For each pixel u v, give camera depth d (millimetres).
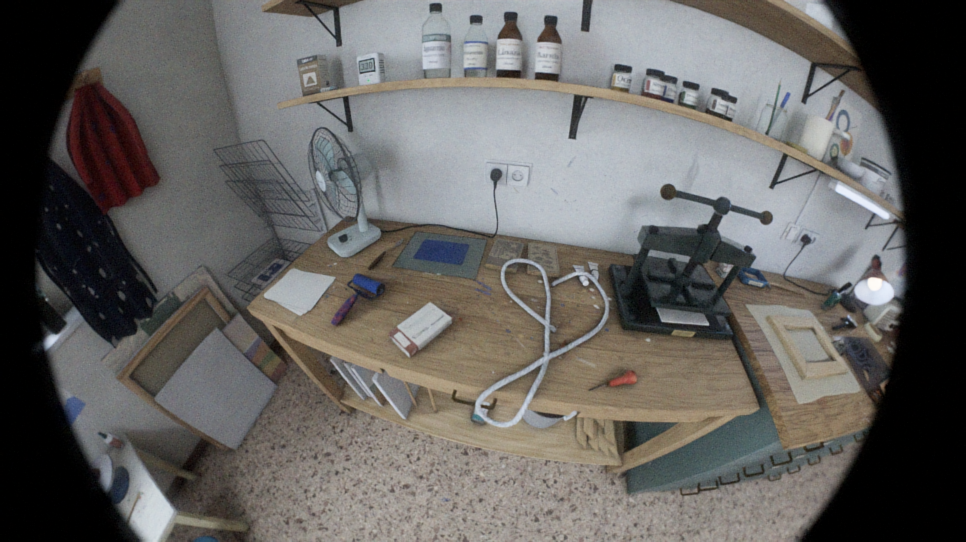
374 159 913
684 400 426
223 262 1026
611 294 710
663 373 489
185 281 802
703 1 322
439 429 985
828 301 482
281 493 762
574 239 914
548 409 559
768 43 331
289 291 704
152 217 632
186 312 783
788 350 412
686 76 495
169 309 717
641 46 493
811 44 216
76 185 288
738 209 440
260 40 668
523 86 482
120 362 467
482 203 922
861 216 401
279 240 1279
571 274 753
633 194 753
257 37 660
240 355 1013
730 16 326
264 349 1180
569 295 712
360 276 704
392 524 747
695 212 714
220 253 1004
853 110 258
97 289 388
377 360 544
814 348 396
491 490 889
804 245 567
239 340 1034
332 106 811
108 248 435
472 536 725
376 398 993
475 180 875
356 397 1081
